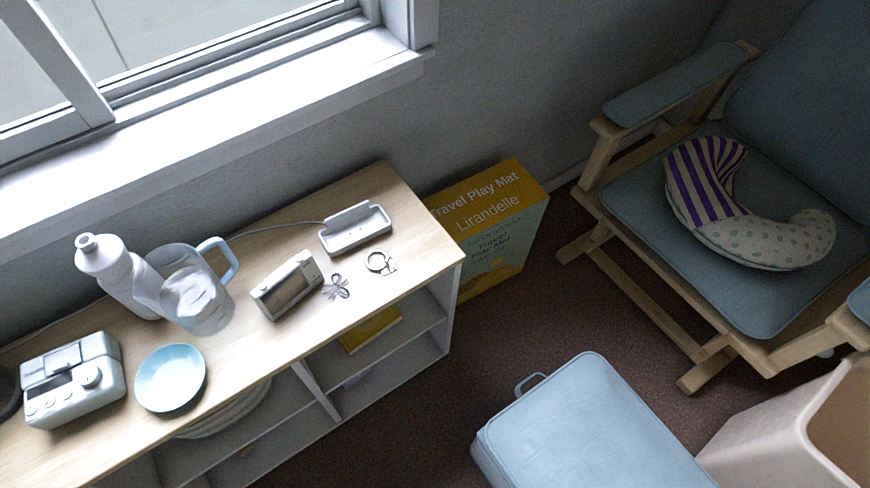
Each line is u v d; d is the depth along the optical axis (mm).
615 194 1298
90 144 786
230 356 837
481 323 1563
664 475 971
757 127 1271
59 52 678
